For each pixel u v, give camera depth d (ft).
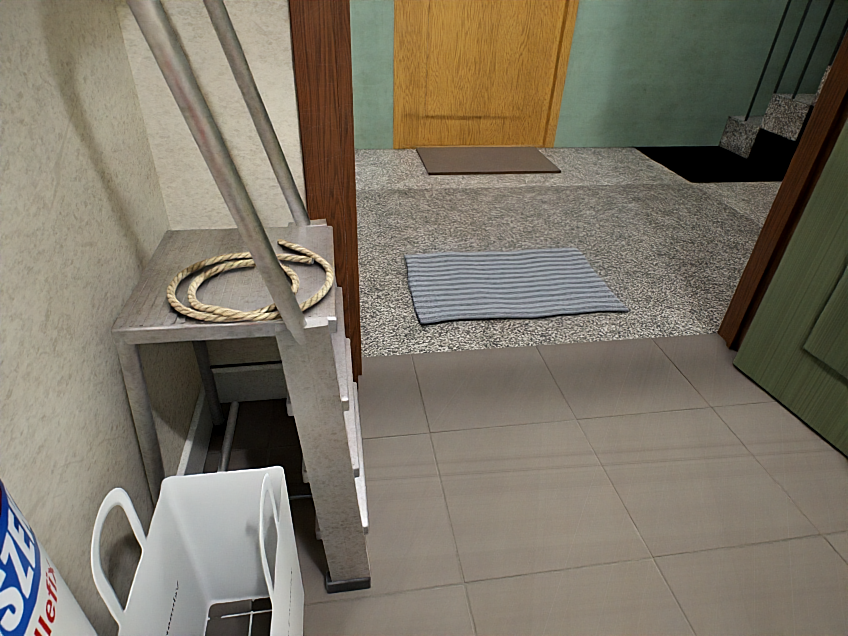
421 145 9.451
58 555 1.749
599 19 8.641
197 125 1.528
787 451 3.693
